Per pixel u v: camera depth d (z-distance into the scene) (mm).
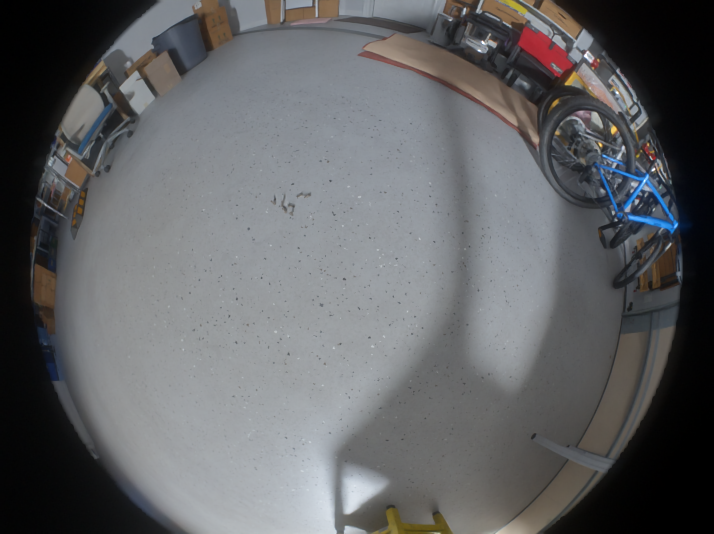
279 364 485
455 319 534
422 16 1001
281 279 534
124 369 393
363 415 465
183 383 437
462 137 692
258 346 492
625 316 518
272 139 637
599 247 661
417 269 559
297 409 459
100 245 499
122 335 431
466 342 520
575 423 404
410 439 448
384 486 396
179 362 453
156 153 628
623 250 716
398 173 623
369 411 468
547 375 494
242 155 618
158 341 457
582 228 667
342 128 659
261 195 585
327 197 591
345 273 547
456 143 679
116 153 655
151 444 307
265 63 806
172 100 755
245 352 485
